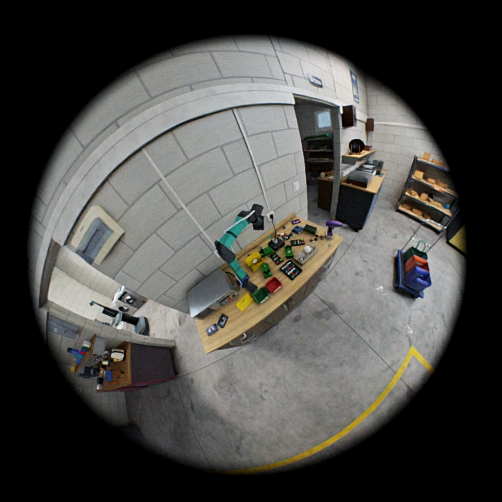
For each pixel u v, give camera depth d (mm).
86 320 453
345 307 1073
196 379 1053
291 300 883
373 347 608
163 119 247
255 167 677
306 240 927
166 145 356
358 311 956
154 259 669
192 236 752
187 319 1834
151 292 778
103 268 443
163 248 673
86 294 1447
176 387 973
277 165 748
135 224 487
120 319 1398
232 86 243
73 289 1065
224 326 717
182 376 1107
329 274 1440
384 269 1023
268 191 860
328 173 1949
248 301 778
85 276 1468
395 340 482
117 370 528
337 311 1095
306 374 786
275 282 798
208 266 979
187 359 1306
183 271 863
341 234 1744
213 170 573
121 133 176
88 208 254
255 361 1087
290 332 1190
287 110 457
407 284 612
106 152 183
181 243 732
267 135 560
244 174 683
